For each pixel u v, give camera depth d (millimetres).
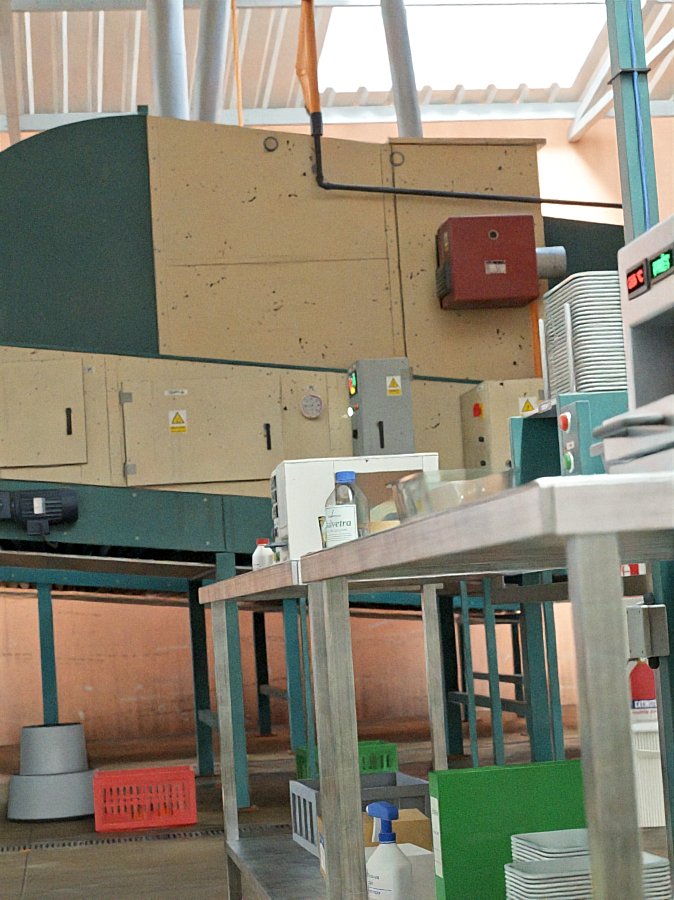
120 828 7193
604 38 13293
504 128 14397
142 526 7769
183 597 12236
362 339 8176
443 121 14080
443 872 3128
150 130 8119
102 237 8065
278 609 11139
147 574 9352
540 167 14409
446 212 8277
